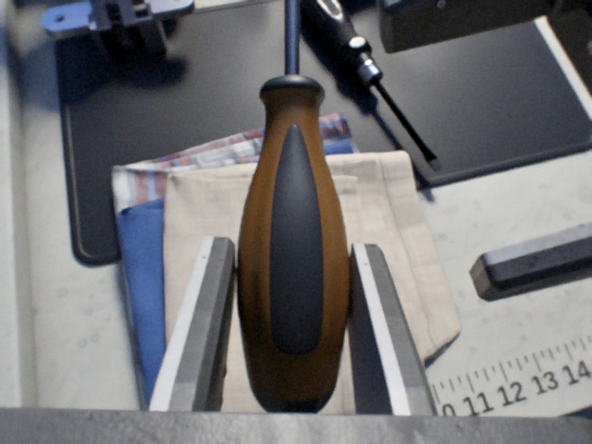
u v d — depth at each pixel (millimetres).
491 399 283
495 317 302
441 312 298
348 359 268
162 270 284
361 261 113
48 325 285
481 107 362
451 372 288
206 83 357
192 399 74
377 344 88
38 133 335
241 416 60
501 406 282
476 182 339
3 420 57
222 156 322
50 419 57
